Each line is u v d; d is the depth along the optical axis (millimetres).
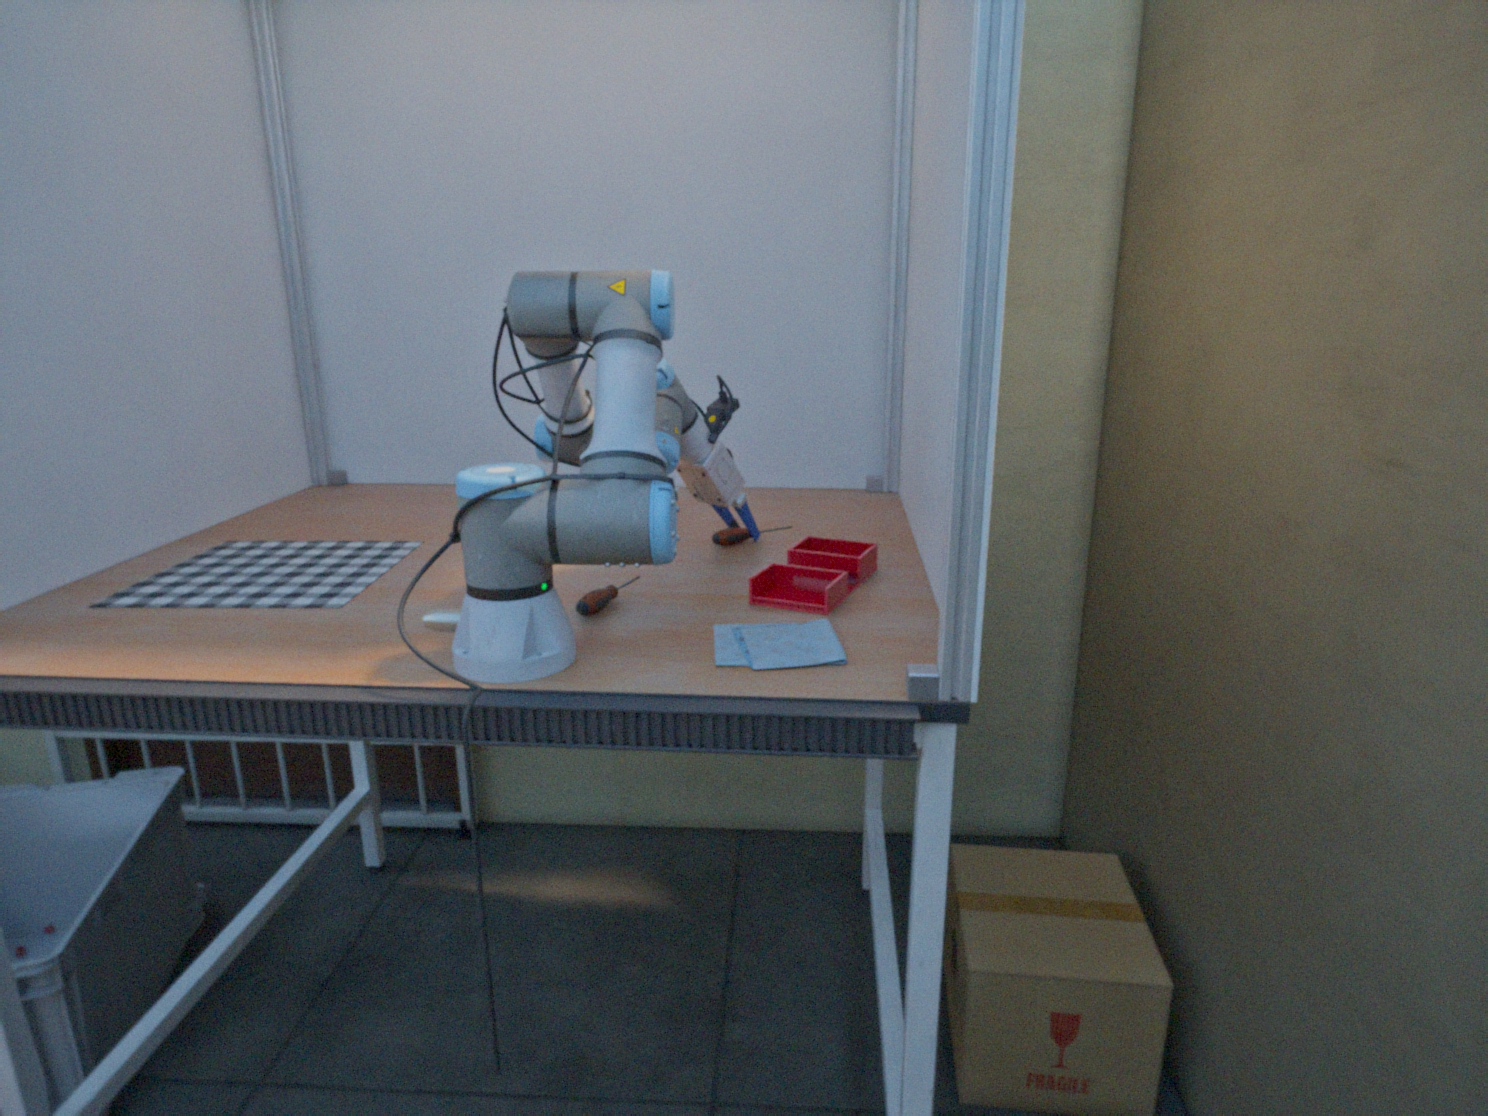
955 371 838
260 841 2251
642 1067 1596
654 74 1656
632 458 943
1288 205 1224
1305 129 1184
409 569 1336
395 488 1863
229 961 1580
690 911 1990
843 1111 1510
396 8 1661
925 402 1349
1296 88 1207
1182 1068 1528
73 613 1167
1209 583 1446
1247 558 1325
